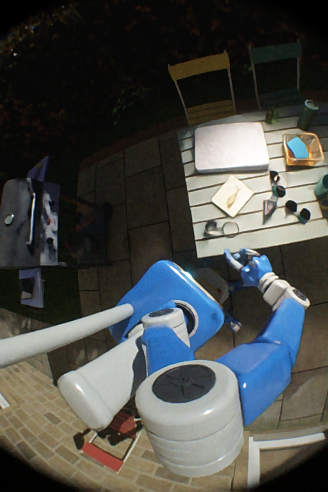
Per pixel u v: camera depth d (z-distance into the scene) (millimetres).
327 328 936
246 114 702
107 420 216
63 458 701
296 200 590
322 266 1031
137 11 722
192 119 1106
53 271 2195
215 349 1284
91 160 2150
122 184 1856
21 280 965
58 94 1437
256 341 186
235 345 1226
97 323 415
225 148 697
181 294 527
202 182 760
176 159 1632
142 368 389
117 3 566
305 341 998
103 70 1268
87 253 1578
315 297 1024
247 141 659
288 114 614
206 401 95
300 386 924
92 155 2160
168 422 83
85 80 1391
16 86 1099
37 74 1084
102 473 629
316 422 738
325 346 912
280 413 928
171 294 540
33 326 2365
